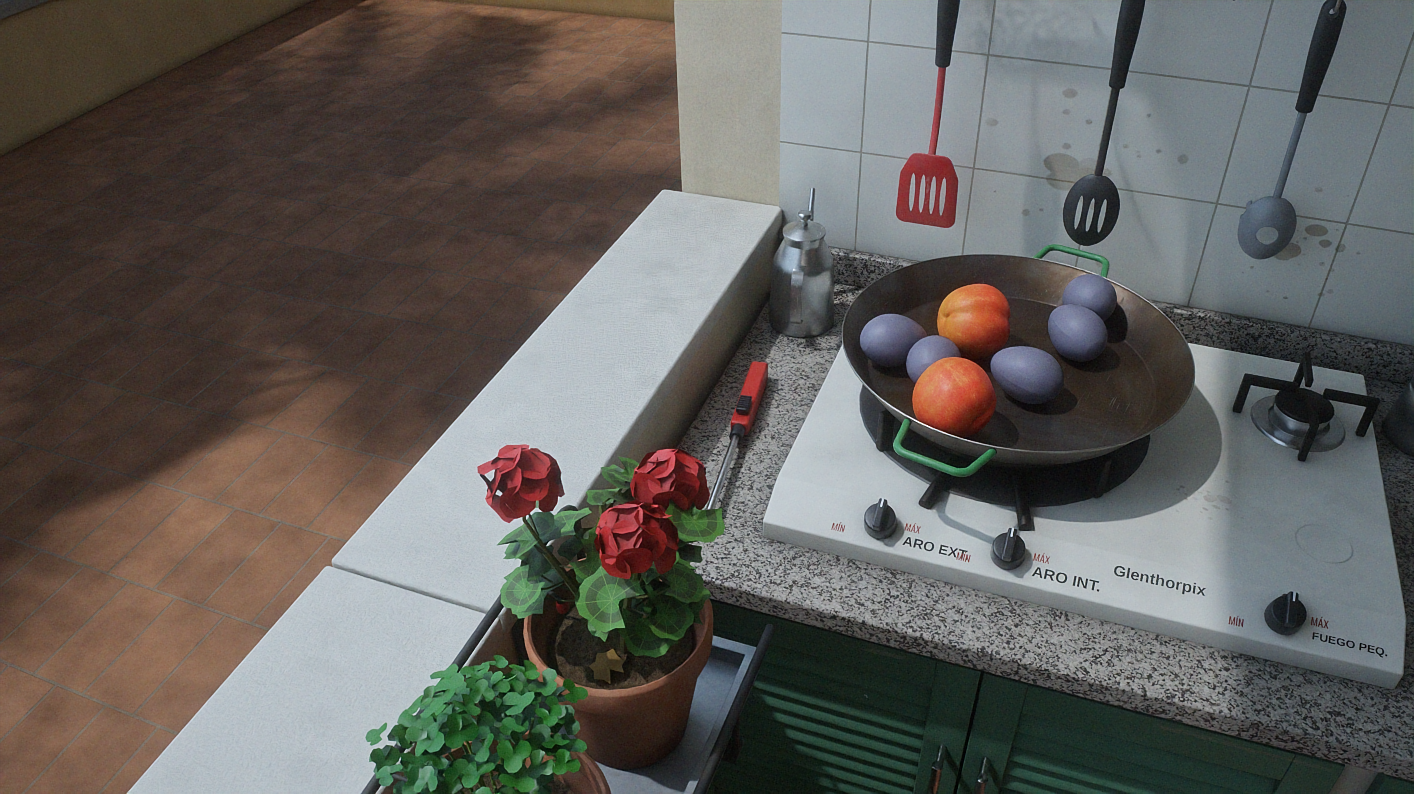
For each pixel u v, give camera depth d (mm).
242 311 3210
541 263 3386
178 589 2303
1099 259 1296
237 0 5254
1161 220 1313
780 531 1112
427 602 932
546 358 1223
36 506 2528
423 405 2810
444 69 4816
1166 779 1066
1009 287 1303
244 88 4721
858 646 1107
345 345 3046
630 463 884
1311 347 1322
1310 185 1221
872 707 1173
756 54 1387
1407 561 1069
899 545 1074
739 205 1511
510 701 694
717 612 1157
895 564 1079
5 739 1994
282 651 891
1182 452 1147
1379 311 1277
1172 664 978
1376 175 1187
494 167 3964
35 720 2029
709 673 1017
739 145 1476
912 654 1085
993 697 1078
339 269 3394
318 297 3261
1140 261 1355
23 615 2248
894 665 1104
